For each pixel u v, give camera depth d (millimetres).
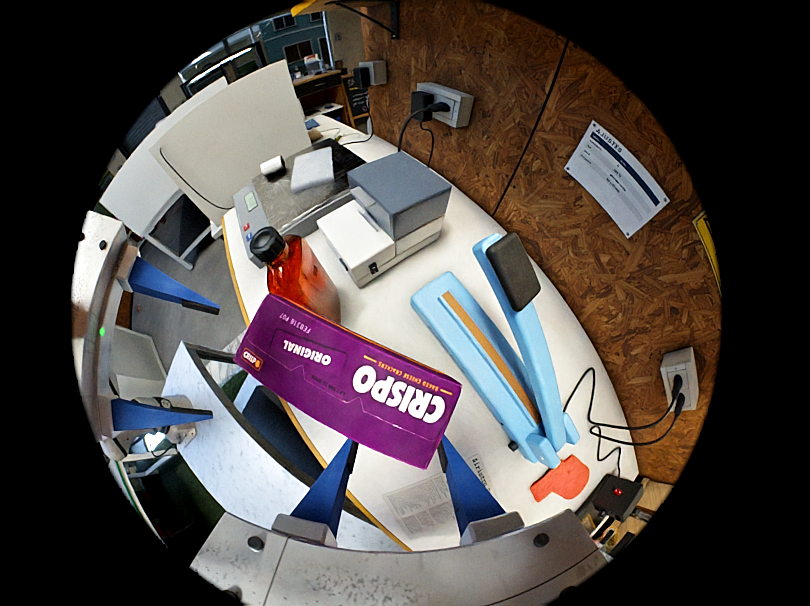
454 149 368
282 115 350
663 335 149
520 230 377
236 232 429
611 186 147
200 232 1249
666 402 143
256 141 371
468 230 408
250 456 406
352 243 313
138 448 678
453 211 424
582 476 242
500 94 184
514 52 94
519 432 253
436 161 443
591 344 331
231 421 434
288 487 386
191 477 833
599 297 274
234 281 385
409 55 209
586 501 209
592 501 195
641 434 213
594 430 274
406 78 276
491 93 194
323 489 80
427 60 202
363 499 264
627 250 178
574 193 217
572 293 336
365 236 316
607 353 299
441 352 337
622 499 125
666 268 116
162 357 1152
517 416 261
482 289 368
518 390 261
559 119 146
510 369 271
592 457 254
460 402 313
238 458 401
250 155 396
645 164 75
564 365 322
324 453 289
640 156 75
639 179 97
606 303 263
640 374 216
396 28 141
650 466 156
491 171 336
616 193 146
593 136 120
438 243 398
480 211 425
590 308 306
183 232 1285
